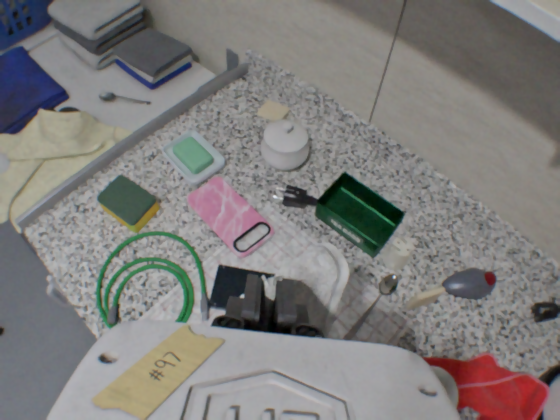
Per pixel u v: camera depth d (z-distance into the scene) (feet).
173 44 3.072
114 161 2.428
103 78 3.120
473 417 1.696
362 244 2.126
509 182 1.950
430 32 1.759
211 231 2.197
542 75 1.471
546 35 1.350
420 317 1.984
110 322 1.819
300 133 2.297
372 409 0.272
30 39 3.468
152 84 2.998
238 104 2.754
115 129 2.792
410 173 2.417
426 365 0.343
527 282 2.115
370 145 2.526
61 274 1.991
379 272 2.116
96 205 2.243
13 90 2.934
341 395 0.285
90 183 2.326
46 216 2.180
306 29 2.327
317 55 2.410
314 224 2.258
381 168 2.511
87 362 0.286
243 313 0.488
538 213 1.912
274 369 0.312
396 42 1.941
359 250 2.183
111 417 0.230
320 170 2.471
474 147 1.995
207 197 2.278
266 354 0.330
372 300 2.012
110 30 2.963
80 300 1.923
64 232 2.131
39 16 3.427
